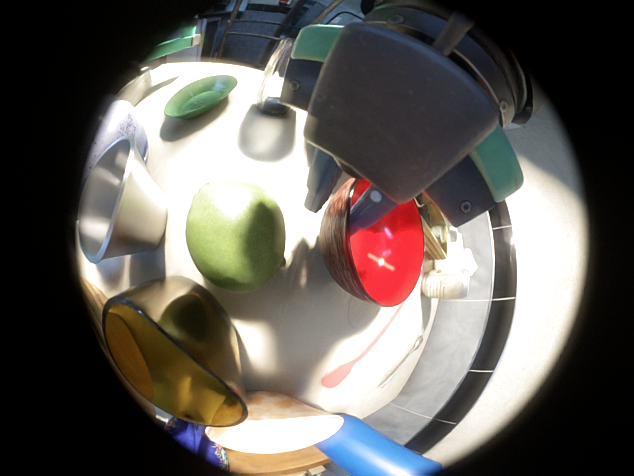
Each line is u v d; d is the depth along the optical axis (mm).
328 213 94
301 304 122
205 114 67
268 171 117
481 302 230
